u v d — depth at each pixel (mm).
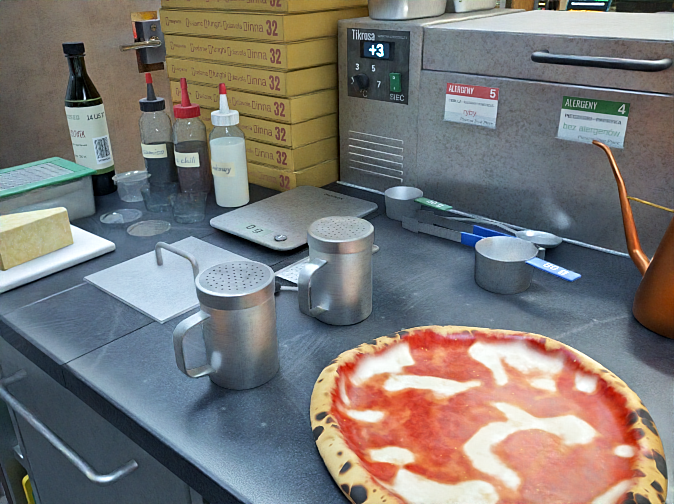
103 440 714
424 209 1014
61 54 1976
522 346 619
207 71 1124
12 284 785
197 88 1160
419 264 830
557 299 737
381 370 600
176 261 845
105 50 2081
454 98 929
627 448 492
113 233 949
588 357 589
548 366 598
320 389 552
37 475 969
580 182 846
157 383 604
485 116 904
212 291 553
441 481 474
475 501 455
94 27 2033
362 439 513
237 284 564
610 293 747
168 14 1143
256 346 576
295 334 679
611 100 785
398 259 845
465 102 919
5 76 1869
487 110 899
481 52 882
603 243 853
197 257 856
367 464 483
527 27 886
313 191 1050
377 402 559
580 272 799
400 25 950
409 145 1013
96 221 995
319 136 1092
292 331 685
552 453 498
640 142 779
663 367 611
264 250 881
